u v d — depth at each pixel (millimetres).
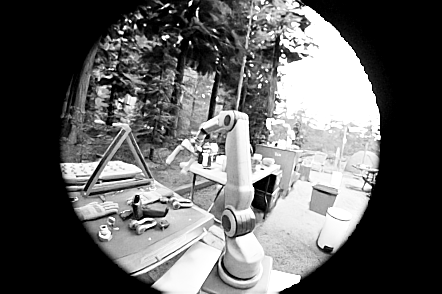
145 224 561
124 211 607
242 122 418
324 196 2065
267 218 1854
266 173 1337
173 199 757
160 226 545
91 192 635
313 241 1408
